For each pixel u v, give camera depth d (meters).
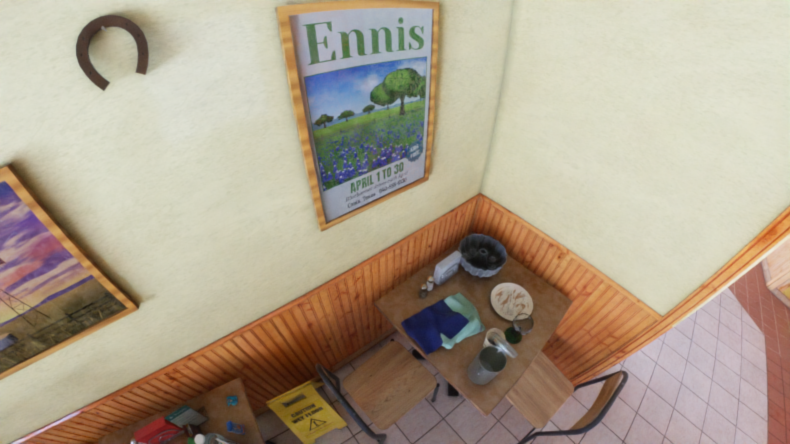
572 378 1.345
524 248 1.375
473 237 1.433
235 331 0.929
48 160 0.349
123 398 0.745
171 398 0.910
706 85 0.461
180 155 0.528
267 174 0.692
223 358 0.976
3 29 0.214
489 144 1.279
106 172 0.438
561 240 1.152
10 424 0.471
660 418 1.096
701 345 1.358
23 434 0.513
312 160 0.732
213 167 0.592
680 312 0.713
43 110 0.308
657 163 0.671
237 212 0.696
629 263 0.880
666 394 1.191
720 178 0.510
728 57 0.389
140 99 0.417
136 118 0.430
